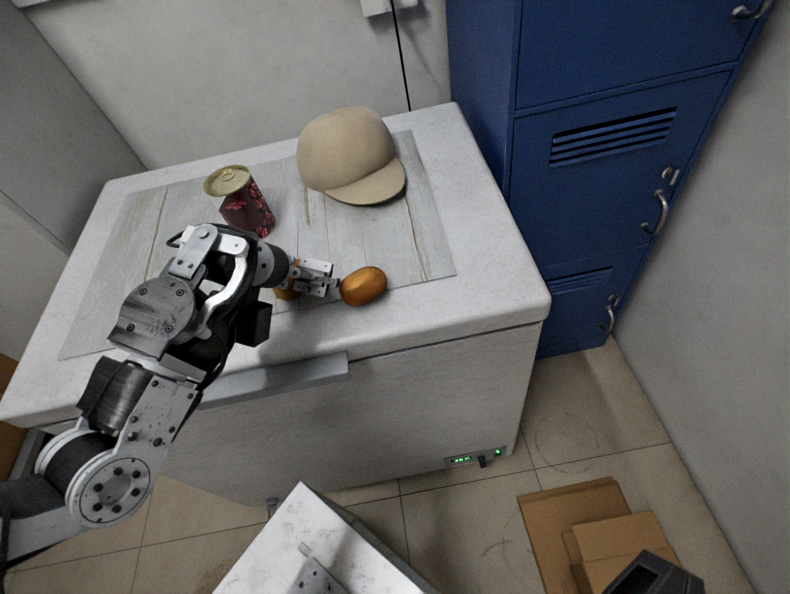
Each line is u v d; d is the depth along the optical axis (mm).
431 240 640
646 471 1144
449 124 830
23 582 1222
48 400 574
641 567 207
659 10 567
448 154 770
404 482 1225
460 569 1075
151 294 356
